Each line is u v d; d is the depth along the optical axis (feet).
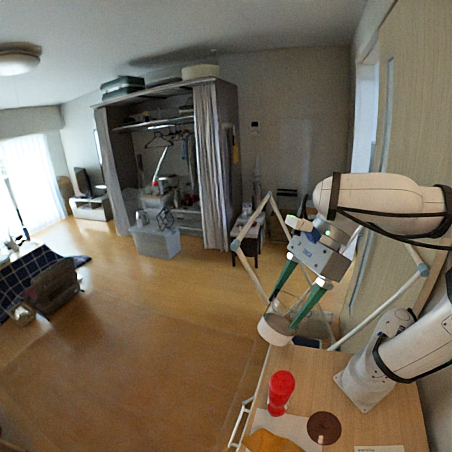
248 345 5.080
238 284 7.239
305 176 9.201
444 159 1.452
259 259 8.484
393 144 2.708
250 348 4.996
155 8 3.905
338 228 1.207
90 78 8.371
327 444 1.191
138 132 11.016
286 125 8.582
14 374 3.866
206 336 5.393
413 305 1.791
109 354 4.804
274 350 2.067
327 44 6.620
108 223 12.634
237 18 4.846
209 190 8.255
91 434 3.023
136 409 3.609
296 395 1.614
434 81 1.476
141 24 4.565
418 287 1.758
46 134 12.227
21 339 4.880
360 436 1.211
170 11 4.153
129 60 7.209
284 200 9.973
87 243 10.390
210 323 5.792
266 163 9.548
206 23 5.041
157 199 9.973
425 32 1.452
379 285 2.908
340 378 1.679
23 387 3.622
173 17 4.477
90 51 5.522
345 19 4.553
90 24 3.946
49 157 12.774
